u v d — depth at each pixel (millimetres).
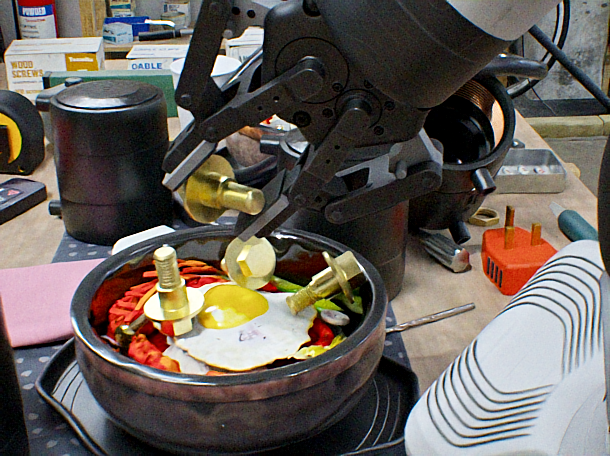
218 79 908
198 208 447
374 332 482
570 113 3506
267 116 393
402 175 409
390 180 414
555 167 861
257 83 408
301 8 365
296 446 479
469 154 746
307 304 525
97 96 713
